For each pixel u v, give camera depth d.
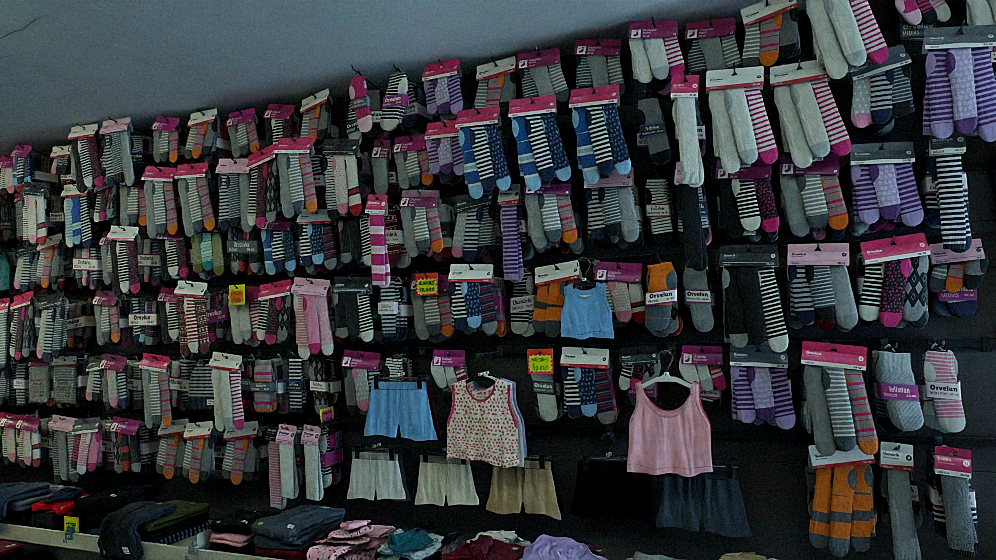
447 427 2.636
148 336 3.426
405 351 2.976
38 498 3.365
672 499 2.413
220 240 3.264
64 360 3.872
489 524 2.824
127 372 3.483
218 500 3.388
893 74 2.150
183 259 3.343
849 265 2.342
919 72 2.289
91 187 3.458
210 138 3.266
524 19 2.455
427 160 2.850
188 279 3.380
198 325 3.156
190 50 2.628
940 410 2.102
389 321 2.834
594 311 2.454
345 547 2.570
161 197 3.306
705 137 2.504
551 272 2.611
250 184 3.078
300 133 3.245
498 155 2.571
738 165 2.243
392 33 2.535
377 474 2.883
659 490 2.566
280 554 2.678
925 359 2.134
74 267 3.655
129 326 3.544
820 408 2.135
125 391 3.353
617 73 2.567
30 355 3.937
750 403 2.282
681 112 2.313
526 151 2.529
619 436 2.634
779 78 2.255
